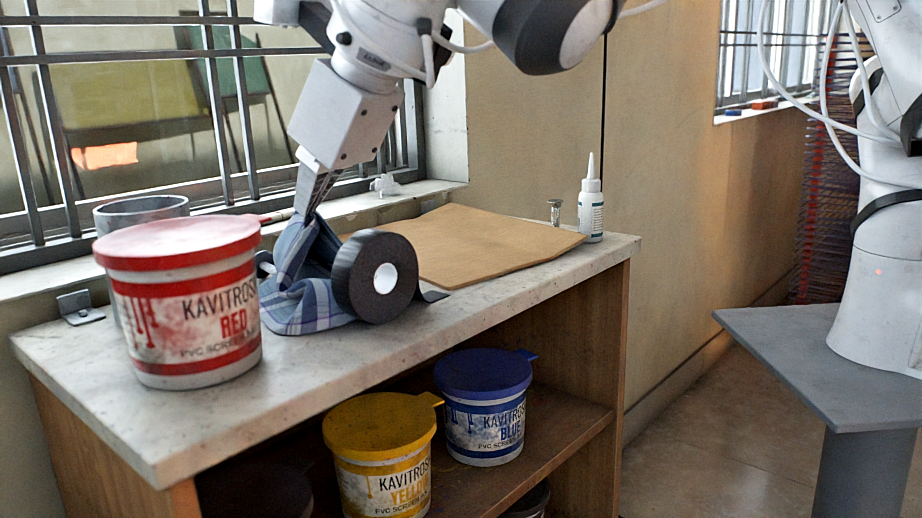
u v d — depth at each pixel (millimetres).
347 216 907
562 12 509
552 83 1220
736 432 1770
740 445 1710
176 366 471
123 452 426
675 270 1809
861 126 808
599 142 1384
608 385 903
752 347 873
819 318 954
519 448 802
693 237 1869
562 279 712
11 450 633
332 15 546
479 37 1048
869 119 766
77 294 642
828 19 3100
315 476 779
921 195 737
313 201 650
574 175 1331
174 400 467
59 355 549
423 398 738
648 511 1477
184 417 443
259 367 515
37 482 656
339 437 664
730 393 1975
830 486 894
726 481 1567
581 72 1288
